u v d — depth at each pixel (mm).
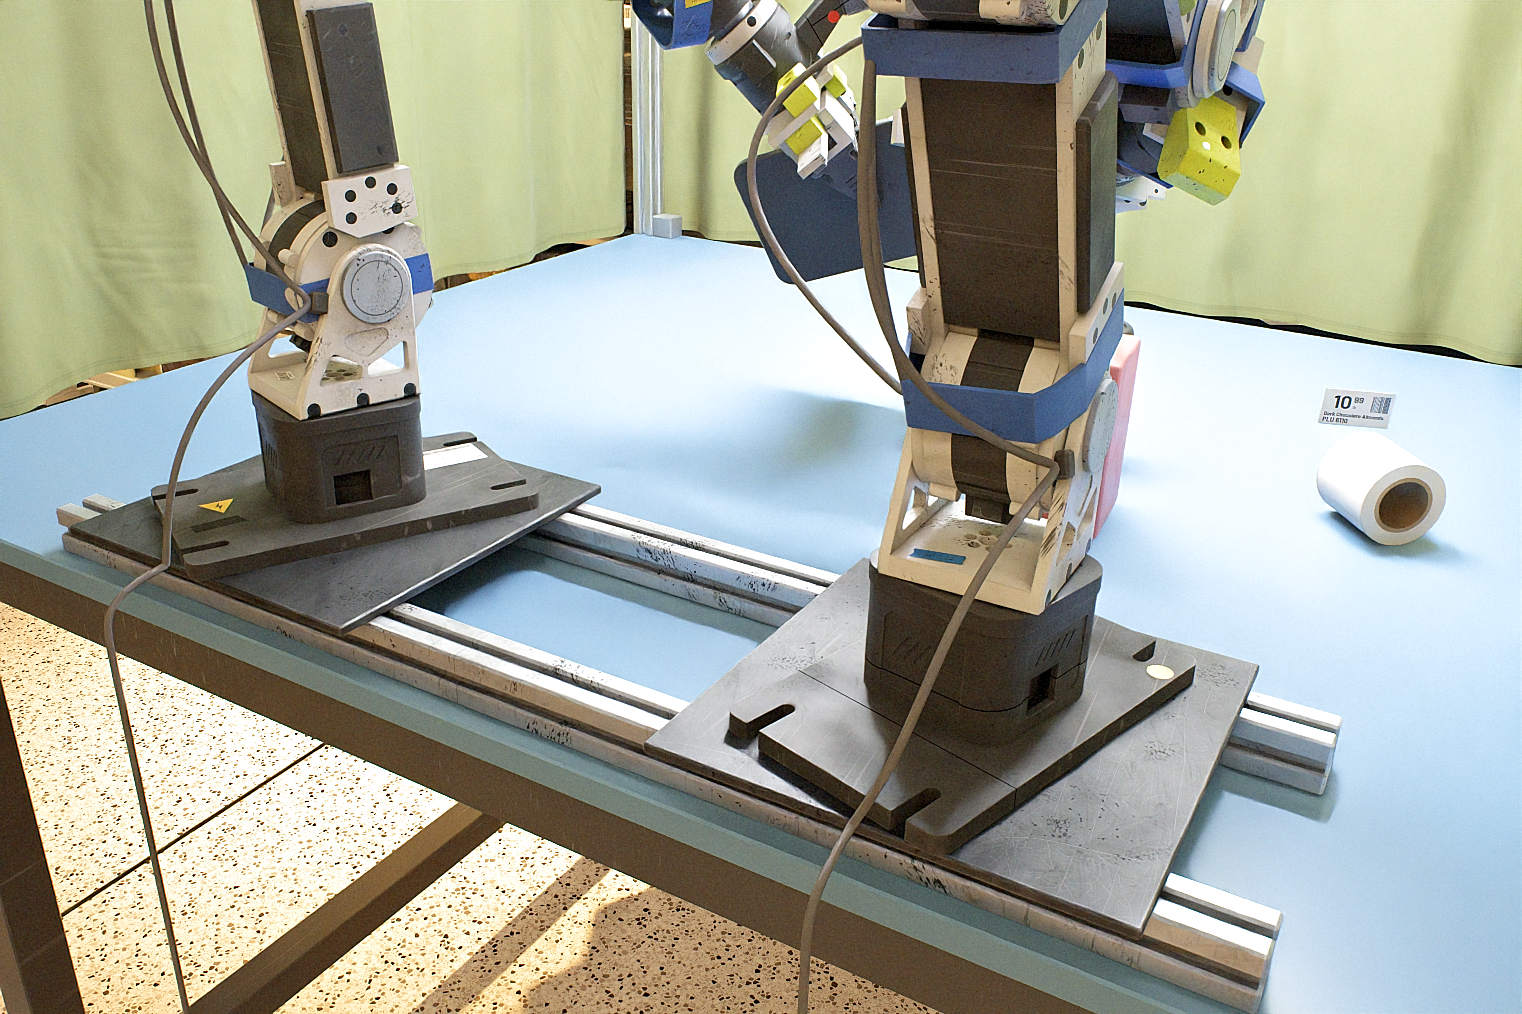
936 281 530
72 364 1106
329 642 710
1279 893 556
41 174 1044
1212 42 587
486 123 1449
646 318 1348
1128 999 503
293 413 738
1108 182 490
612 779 618
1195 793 560
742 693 624
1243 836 591
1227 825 598
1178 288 1424
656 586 793
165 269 1145
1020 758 563
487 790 681
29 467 944
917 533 593
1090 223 481
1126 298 1463
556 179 1616
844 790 545
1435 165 1261
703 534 871
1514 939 534
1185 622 776
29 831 1075
